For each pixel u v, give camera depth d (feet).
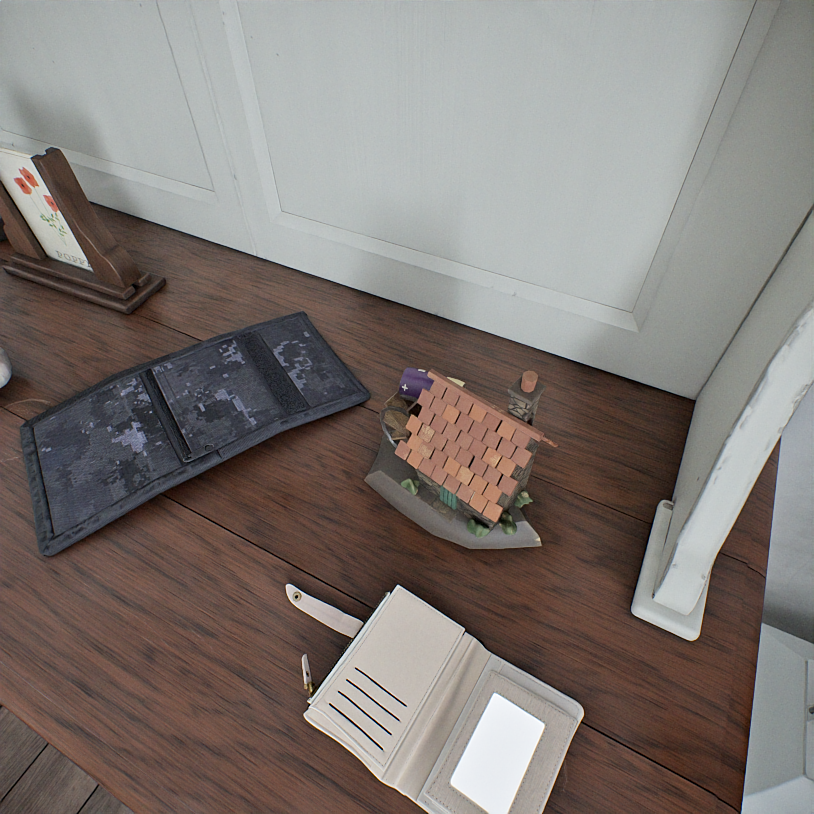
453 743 0.898
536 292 1.425
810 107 0.888
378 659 0.979
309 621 1.062
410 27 1.125
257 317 1.659
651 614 1.027
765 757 1.569
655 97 1.004
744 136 0.959
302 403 1.372
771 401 0.901
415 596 1.051
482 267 1.467
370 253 1.594
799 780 1.487
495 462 0.955
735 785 0.893
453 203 1.370
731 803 0.877
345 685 0.948
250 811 0.869
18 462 1.323
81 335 1.620
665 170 1.082
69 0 1.507
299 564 1.139
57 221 1.628
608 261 1.278
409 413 1.097
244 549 1.164
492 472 0.961
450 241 1.457
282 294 1.730
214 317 1.663
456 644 1.013
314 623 1.060
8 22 1.683
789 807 1.497
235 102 1.445
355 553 1.153
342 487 1.260
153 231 1.984
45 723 0.971
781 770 1.523
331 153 1.443
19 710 0.990
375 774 0.886
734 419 0.956
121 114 1.729
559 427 1.363
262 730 0.943
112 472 1.246
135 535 1.190
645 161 1.088
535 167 1.205
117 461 1.262
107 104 1.727
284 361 1.479
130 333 1.622
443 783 0.860
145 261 1.862
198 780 0.898
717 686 0.975
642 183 1.120
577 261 1.317
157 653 1.029
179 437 1.287
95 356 1.560
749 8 0.860
